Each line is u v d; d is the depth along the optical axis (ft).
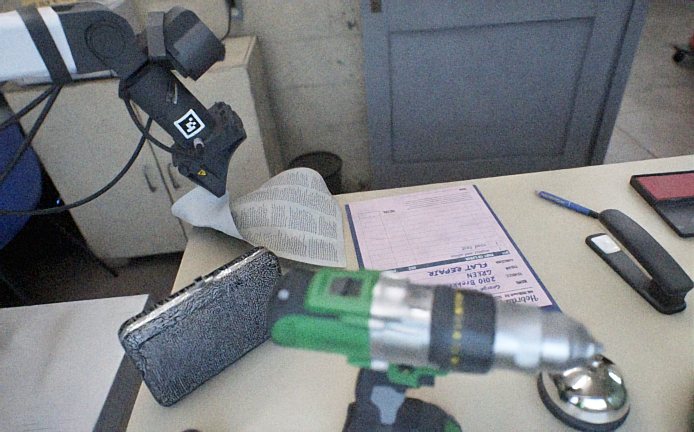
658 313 1.775
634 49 6.157
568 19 5.818
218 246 2.329
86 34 1.483
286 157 7.504
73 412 1.873
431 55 6.139
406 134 6.862
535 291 1.895
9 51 1.402
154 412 1.615
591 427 1.407
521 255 2.081
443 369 0.954
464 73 6.276
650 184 2.370
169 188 6.081
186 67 1.718
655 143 8.511
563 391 1.430
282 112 7.029
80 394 1.938
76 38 1.464
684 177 2.395
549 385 1.479
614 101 6.599
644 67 11.429
